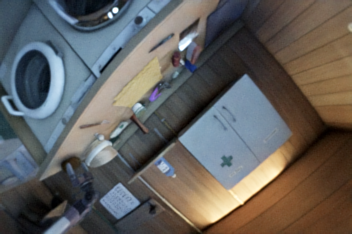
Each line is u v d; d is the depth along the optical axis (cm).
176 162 105.1
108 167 115.0
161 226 114.8
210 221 107.1
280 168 93.5
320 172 69.4
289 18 57.7
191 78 96.7
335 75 57.5
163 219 113.5
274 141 71.3
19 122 52.0
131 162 110.6
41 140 53.8
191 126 79.3
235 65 90.9
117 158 112.3
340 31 44.1
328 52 53.5
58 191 130.6
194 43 58.6
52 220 86.7
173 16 33.1
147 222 116.5
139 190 113.0
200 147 78.2
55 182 129.5
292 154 90.9
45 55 43.9
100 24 39.2
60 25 43.9
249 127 72.8
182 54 66.2
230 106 73.3
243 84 70.8
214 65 93.2
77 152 58.0
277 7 58.4
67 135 39.8
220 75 93.4
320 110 81.0
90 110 40.6
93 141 65.6
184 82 97.8
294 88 85.7
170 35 40.5
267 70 87.5
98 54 42.8
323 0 41.8
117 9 37.1
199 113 98.7
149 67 49.4
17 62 46.7
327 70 59.5
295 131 88.8
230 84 85.9
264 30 75.8
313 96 78.9
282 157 92.4
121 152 111.0
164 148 92.2
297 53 68.3
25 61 48.0
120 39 40.7
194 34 53.8
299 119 87.4
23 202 103.8
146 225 117.2
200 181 104.1
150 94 84.4
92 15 36.8
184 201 108.1
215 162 77.9
